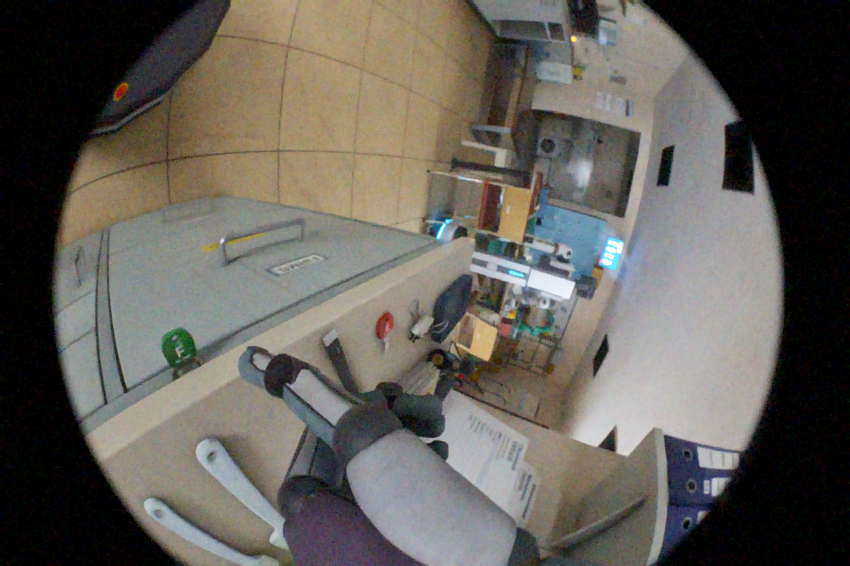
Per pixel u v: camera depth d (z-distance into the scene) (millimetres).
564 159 6032
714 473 190
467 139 2442
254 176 894
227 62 582
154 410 89
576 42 1886
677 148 2085
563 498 479
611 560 197
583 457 583
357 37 977
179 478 93
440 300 351
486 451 437
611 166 5467
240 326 185
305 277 272
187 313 185
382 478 56
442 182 2277
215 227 420
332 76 989
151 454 78
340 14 826
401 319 286
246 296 223
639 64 2076
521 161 4927
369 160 1426
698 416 994
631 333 2839
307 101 949
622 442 1919
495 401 5138
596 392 3379
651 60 1789
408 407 127
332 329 192
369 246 382
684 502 176
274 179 977
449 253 352
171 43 259
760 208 625
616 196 5664
